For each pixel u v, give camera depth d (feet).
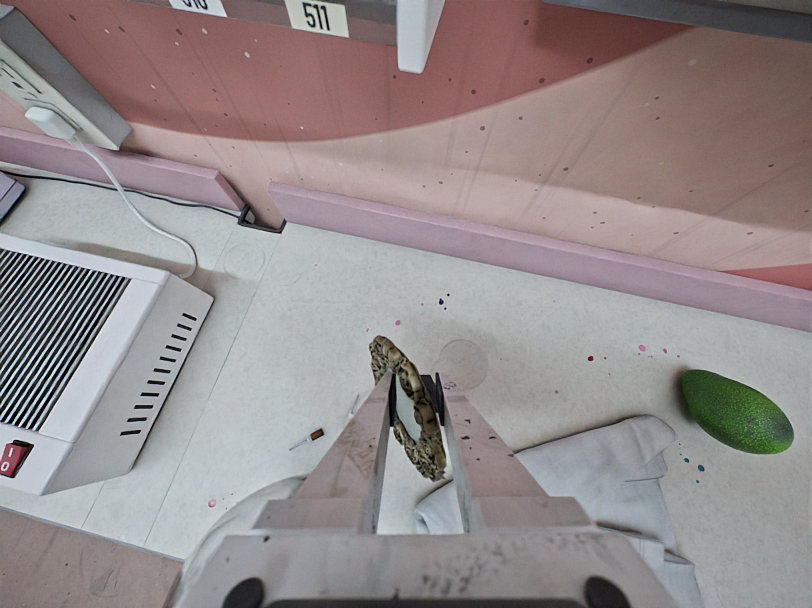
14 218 1.390
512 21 0.592
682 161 0.779
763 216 0.877
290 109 0.906
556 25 0.583
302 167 1.139
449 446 0.438
